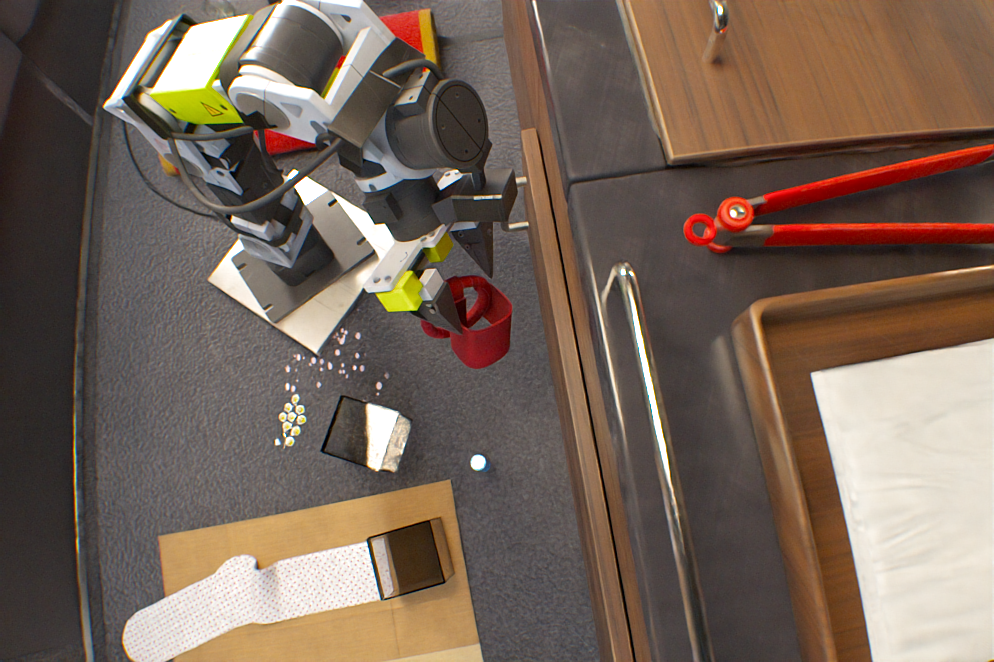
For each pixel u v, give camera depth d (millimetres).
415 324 792
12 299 633
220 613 702
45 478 650
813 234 257
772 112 280
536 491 740
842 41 291
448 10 914
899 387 252
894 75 286
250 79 318
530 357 780
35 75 689
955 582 232
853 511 241
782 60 288
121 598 713
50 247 711
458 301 519
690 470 255
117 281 816
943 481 242
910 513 239
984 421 247
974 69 288
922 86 284
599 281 276
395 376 776
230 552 723
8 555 565
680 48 290
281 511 738
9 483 589
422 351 784
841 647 232
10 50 590
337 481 746
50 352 691
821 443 252
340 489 744
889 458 244
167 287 812
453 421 762
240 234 629
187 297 807
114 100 393
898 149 290
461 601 707
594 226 282
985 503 240
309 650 695
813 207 283
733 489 253
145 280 815
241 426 764
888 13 296
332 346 787
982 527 238
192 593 708
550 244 568
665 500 222
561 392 611
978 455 245
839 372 255
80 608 667
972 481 242
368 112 333
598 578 510
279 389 775
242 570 715
